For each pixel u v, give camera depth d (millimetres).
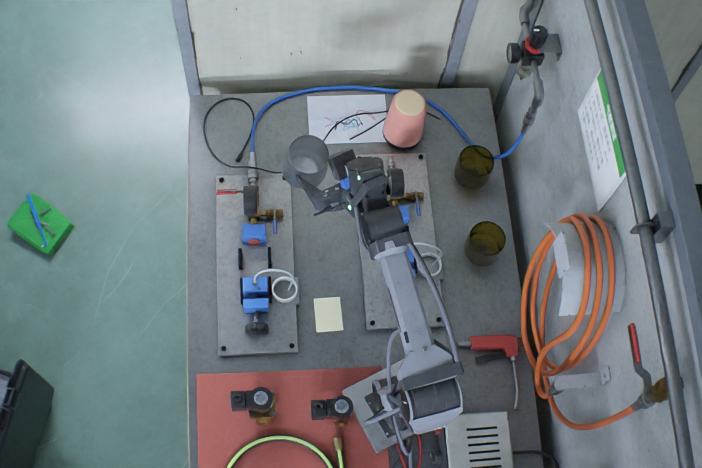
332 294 1781
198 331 1731
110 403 2446
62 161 2746
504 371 1738
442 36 1906
